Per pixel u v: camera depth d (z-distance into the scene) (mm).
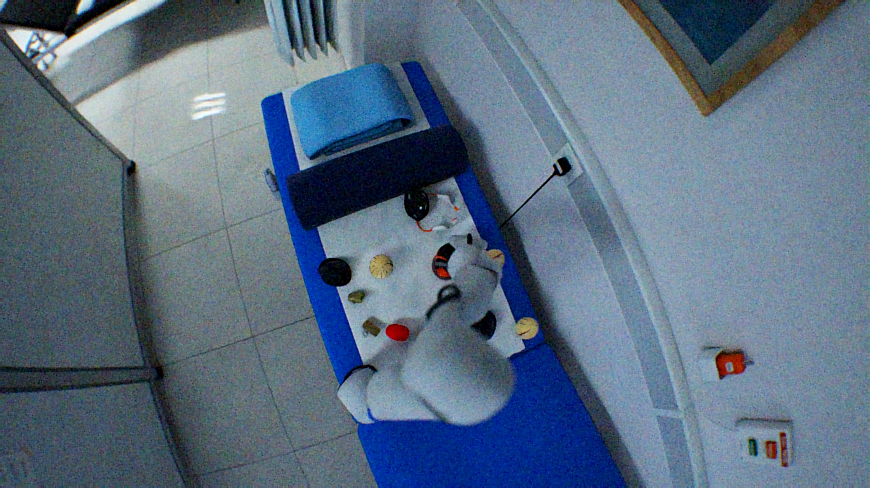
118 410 954
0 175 573
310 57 2043
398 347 1007
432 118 1251
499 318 1075
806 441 305
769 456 365
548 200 999
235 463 1342
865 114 169
